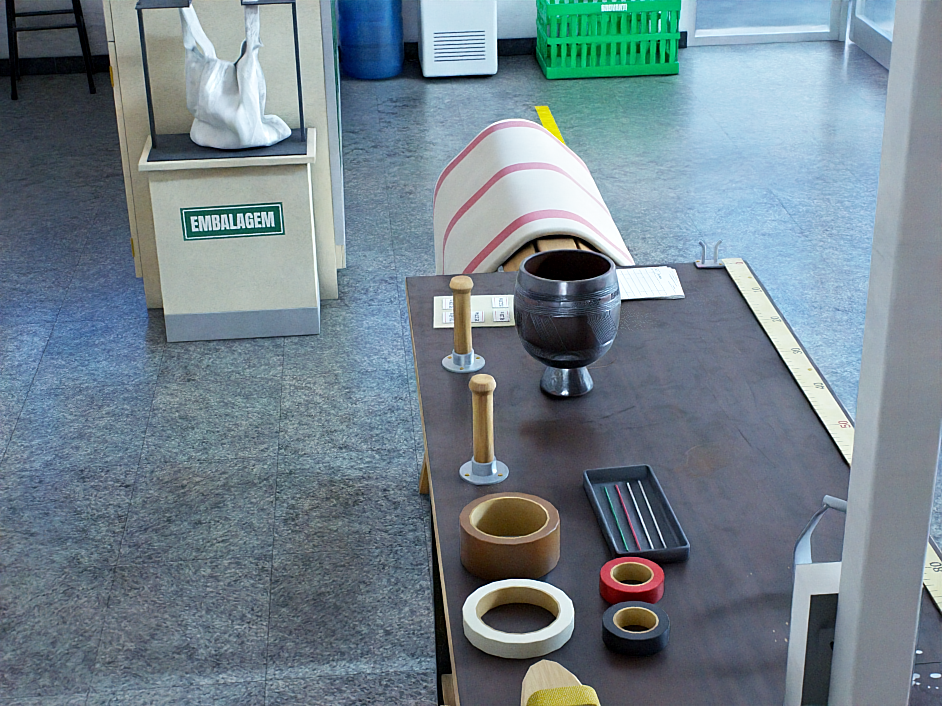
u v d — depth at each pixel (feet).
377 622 9.617
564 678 4.272
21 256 15.360
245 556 10.328
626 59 21.696
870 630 3.157
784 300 14.012
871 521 3.044
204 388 12.619
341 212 13.889
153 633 9.557
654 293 7.023
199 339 13.453
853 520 3.132
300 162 12.795
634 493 5.431
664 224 15.825
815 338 13.264
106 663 9.289
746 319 6.779
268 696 8.973
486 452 5.528
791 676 3.453
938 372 2.914
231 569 10.189
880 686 3.221
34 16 21.298
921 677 4.478
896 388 2.921
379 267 14.917
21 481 11.296
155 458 11.571
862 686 3.216
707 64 21.446
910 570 3.102
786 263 14.811
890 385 2.917
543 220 8.337
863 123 18.827
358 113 19.623
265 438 11.822
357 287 14.478
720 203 16.359
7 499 11.066
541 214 8.420
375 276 14.713
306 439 11.795
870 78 20.642
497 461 5.656
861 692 3.223
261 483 11.203
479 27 20.697
